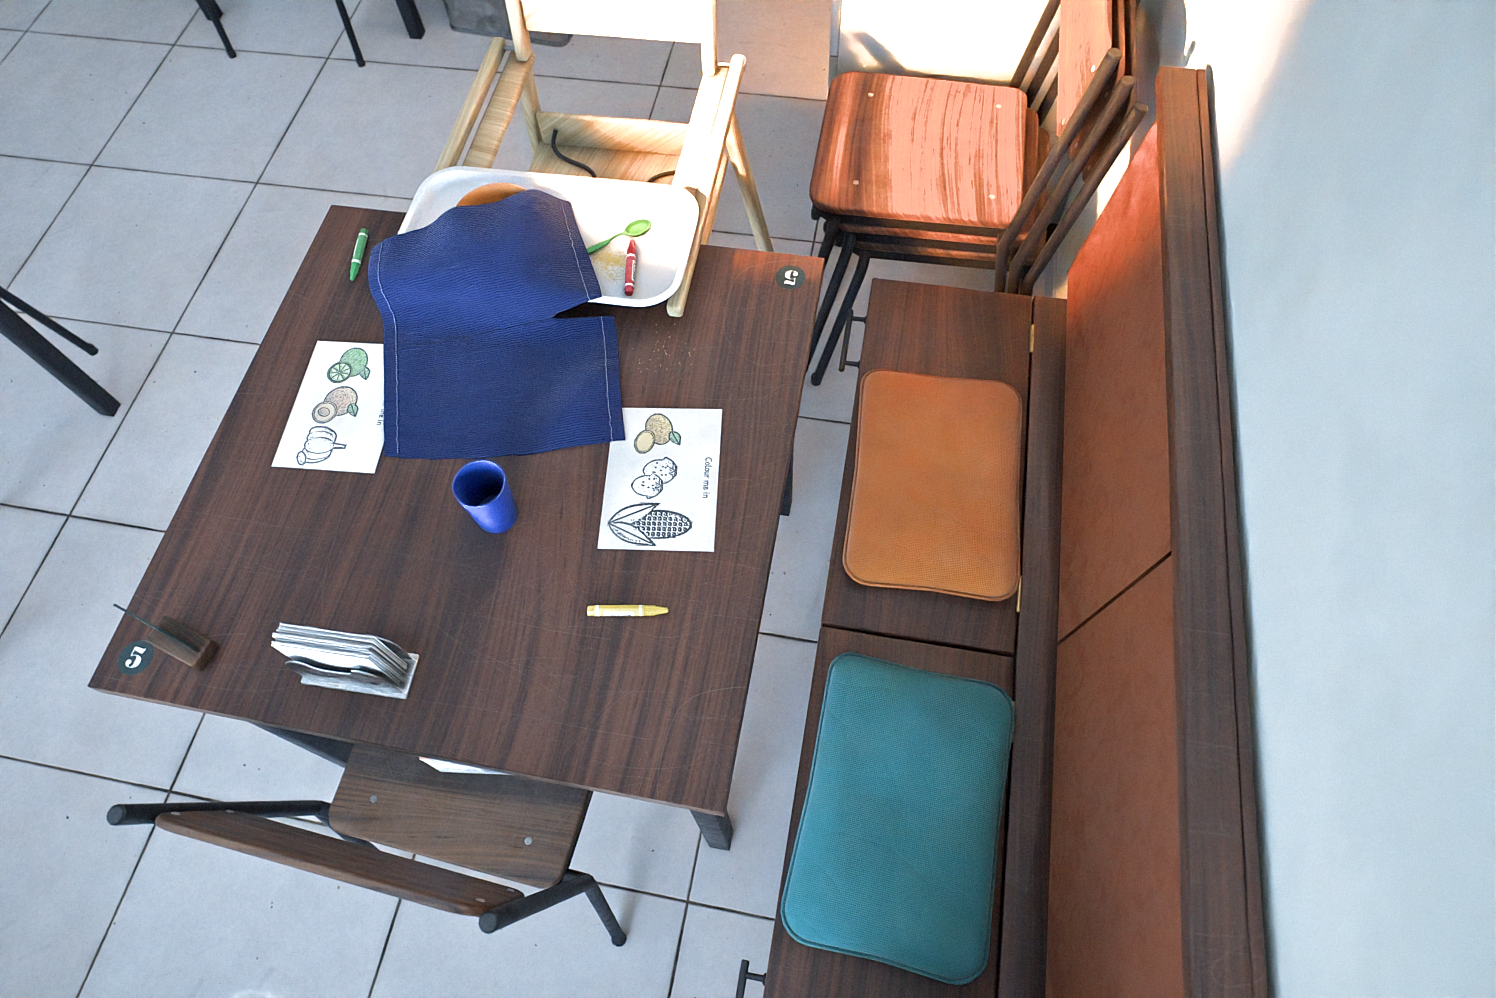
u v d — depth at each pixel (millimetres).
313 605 1182
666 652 1127
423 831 1331
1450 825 588
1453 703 601
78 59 2904
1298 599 822
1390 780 655
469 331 1365
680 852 1724
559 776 1066
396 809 1347
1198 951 773
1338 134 872
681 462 1247
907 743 1308
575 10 1542
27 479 2189
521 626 1153
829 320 2268
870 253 1813
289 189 2585
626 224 1396
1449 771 596
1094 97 1373
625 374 1320
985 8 1795
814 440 2115
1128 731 1035
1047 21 1732
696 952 1644
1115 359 1300
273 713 1120
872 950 1203
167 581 1210
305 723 1112
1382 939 639
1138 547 1113
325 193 2570
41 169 2681
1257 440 954
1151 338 1189
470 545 1209
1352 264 811
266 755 1852
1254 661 889
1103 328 1377
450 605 1172
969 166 1750
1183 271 1101
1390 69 795
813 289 1371
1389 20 809
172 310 2405
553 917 1684
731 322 1351
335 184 2584
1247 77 1127
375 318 1393
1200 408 1013
